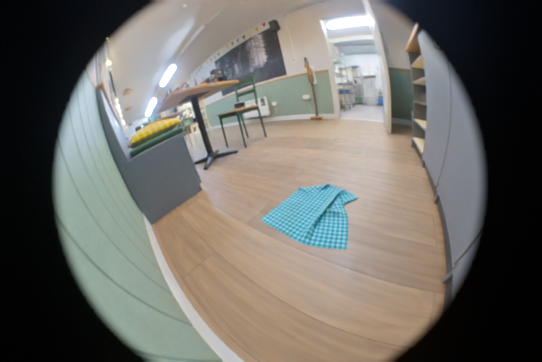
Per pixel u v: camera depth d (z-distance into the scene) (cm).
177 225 70.9
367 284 30.5
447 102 24.1
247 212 71.1
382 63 100.5
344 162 95.2
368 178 73.8
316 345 20.2
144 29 89.2
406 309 18.5
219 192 93.2
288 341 22.7
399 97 151.9
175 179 84.2
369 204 57.5
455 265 13.4
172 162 80.6
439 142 37.7
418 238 34.6
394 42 102.0
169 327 13.5
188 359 8.7
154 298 17.9
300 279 38.4
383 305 23.2
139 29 81.7
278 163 113.6
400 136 124.3
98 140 31.2
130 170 60.4
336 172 86.3
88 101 21.6
